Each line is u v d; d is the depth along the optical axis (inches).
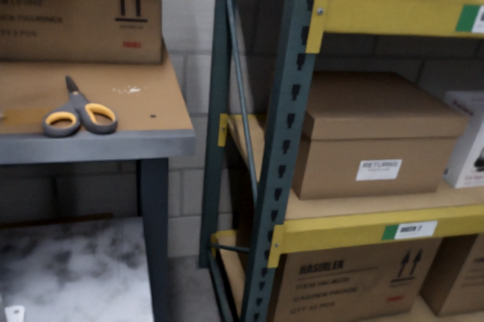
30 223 41.76
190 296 56.08
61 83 25.02
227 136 50.13
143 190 23.47
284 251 32.98
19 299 17.95
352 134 32.97
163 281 27.52
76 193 52.44
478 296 48.55
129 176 52.96
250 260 33.71
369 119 32.57
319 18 23.51
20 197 50.90
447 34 26.19
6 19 26.29
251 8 45.58
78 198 52.88
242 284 50.93
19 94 23.07
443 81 56.62
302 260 39.43
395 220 34.38
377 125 33.04
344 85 39.16
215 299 56.01
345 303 44.98
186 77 47.96
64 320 17.24
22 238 21.19
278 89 25.74
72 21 27.14
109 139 19.60
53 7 26.49
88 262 20.16
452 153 39.66
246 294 35.39
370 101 36.02
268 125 27.90
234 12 42.58
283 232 31.61
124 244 21.46
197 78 48.27
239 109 51.62
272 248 32.23
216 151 50.71
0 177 49.01
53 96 23.24
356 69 52.58
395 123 33.32
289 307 42.73
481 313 50.25
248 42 47.49
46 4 26.32
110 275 19.57
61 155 19.45
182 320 52.65
